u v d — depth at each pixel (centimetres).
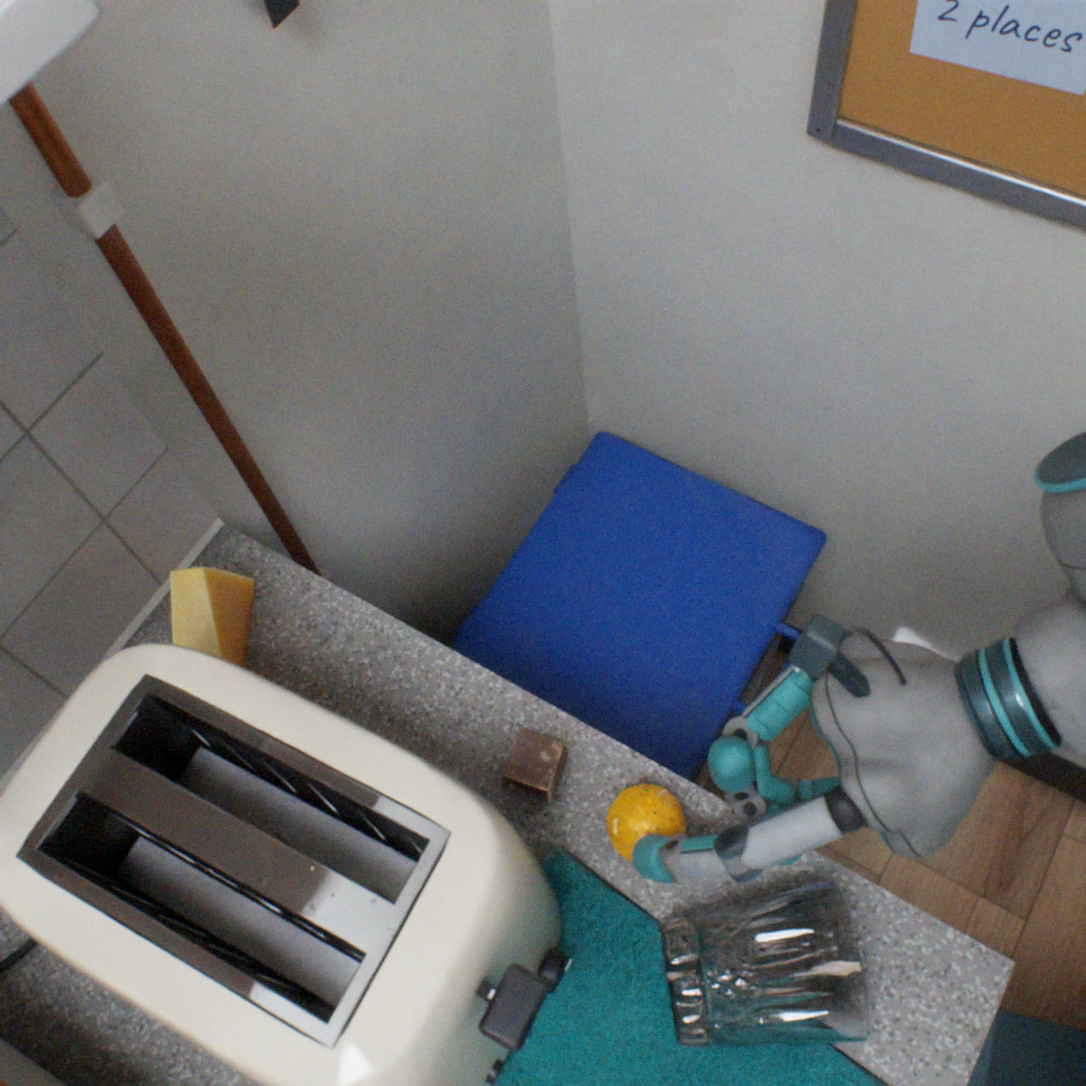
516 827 70.1
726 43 86.7
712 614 116.1
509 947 52.9
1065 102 74.1
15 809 53.4
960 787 54.7
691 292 113.6
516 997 49.9
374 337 92.3
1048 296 89.3
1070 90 73.1
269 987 48.9
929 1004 63.2
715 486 123.4
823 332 107.5
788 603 116.3
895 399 109.7
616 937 66.1
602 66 95.6
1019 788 158.3
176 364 69.5
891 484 121.4
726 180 98.4
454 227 95.7
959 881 153.0
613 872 68.2
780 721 62.3
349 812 57.3
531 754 69.8
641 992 64.6
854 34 78.6
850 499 128.1
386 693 75.2
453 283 99.8
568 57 96.9
